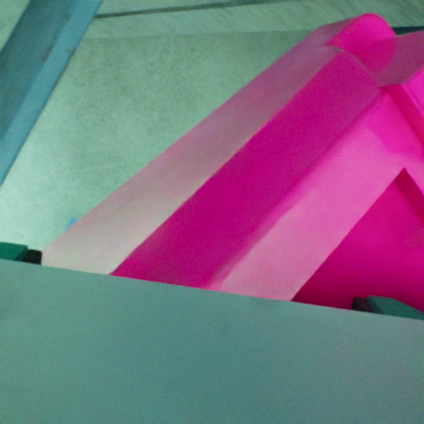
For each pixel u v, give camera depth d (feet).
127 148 3.889
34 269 0.215
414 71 0.421
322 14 1.282
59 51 1.334
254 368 0.180
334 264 0.483
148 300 0.207
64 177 3.771
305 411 0.165
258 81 0.551
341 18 1.262
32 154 3.690
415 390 0.181
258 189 0.405
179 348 0.184
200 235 0.392
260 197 0.400
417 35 0.475
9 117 1.317
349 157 0.416
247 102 0.517
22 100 1.320
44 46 1.343
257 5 1.372
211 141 0.489
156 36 3.880
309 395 0.171
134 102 3.874
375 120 0.428
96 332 0.185
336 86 0.451
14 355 0.168
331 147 0.414
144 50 3.862
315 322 0.210
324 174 0.407
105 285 0.212
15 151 1.324
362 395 0.175
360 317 0.218
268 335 0.198
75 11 1.337
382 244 0.471
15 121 1.317
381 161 0.426
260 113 0.470
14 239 3.704
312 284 0.492
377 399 0.174
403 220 0.463
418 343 0.207
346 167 0.414
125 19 1.790
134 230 0.429
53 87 1.341
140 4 1.650
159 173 0.506
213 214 0.401
